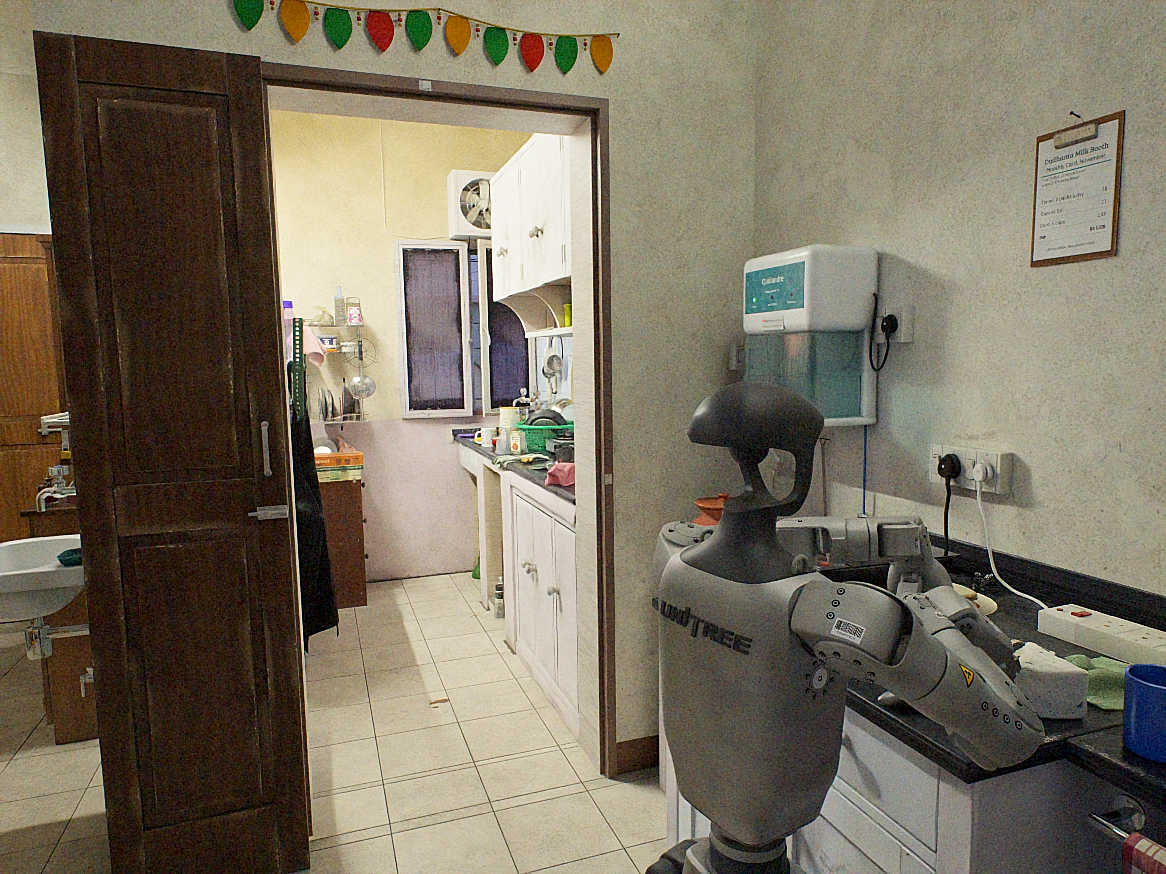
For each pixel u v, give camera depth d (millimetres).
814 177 2120
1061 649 1243
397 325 4504
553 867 2011
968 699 697
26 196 3845
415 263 4500
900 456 1864
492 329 4599
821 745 772
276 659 1924
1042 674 1003
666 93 2273
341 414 4431
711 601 789
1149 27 1268
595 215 2258
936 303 1731
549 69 2147
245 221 1799
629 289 2297
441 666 3346
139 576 1799
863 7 1902
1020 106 1502
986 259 1597
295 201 4270
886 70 1839
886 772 1082
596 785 2394
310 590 2917
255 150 1791
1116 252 1338
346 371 4456
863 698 1080
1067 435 1445
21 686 3206
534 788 2382
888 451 1902
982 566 1634
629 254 2286
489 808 2280
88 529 1747
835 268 1832
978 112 1596
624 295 2294
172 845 1881
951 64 1655
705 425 780
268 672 1920
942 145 1691
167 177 1737
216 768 1904
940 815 985
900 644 732
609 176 2224
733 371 2447
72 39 1643
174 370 1782
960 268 1662
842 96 1993
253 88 1777
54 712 2690
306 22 1910
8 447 3946
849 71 1963
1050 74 1439
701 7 2283
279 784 1958
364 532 4586
